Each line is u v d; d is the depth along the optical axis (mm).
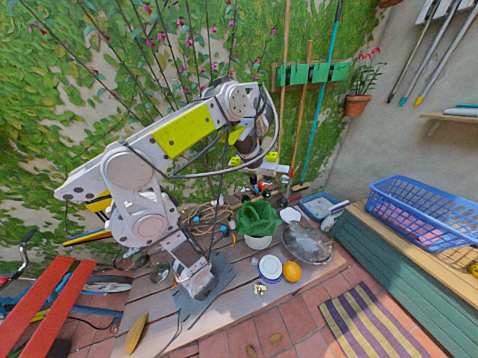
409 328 651
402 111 737
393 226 697
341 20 612
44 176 610
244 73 640
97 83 494
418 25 581
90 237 558
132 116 599
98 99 520
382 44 724
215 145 773
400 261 652
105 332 803
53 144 552
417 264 583
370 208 853
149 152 138
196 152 814
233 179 1038
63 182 654
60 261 491
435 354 568
